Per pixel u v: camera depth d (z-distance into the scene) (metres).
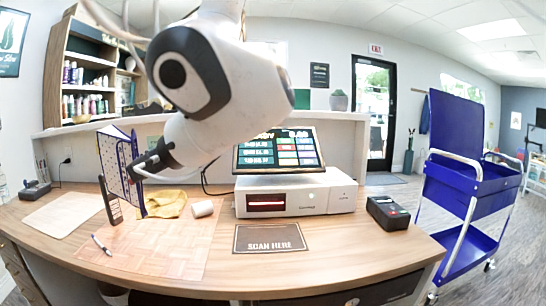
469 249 0.992
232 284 0.337
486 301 0.663
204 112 0.209
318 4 2.275
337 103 0.822
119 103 2.354
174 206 0.606
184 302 0.562
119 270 0.314
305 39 2.916
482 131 1.047
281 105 0.219
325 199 0.594
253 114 0.221
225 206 0.658
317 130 0.857
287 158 0.603
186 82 0.180
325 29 2.895
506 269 0.817
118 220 0.475
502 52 1.789
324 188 0.584
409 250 0.405
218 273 0.362
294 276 0.363
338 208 0.606
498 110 3.694
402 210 0.507
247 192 0.563
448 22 1.820
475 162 0.646
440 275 0.779
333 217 0.592
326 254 0.427
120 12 1.766
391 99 3.370
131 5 1.700
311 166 0.591
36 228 0.327
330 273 0.366
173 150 0.259
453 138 1.015
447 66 3.232
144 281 0.305
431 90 0.947
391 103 3.379
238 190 0.559
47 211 0.438
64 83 1.053
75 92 1.364
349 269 0.373
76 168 0.762
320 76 3.073
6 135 0.578
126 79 2.446
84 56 1.198
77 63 1.262
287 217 0.597
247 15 2.687
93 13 0.061
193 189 0.790
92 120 1.801
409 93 3.303
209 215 0.591
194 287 0.317
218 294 0.320
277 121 0.241
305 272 0.373
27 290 0.296
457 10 1.428
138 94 2.675
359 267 0.375
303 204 0.590
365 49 3.034
